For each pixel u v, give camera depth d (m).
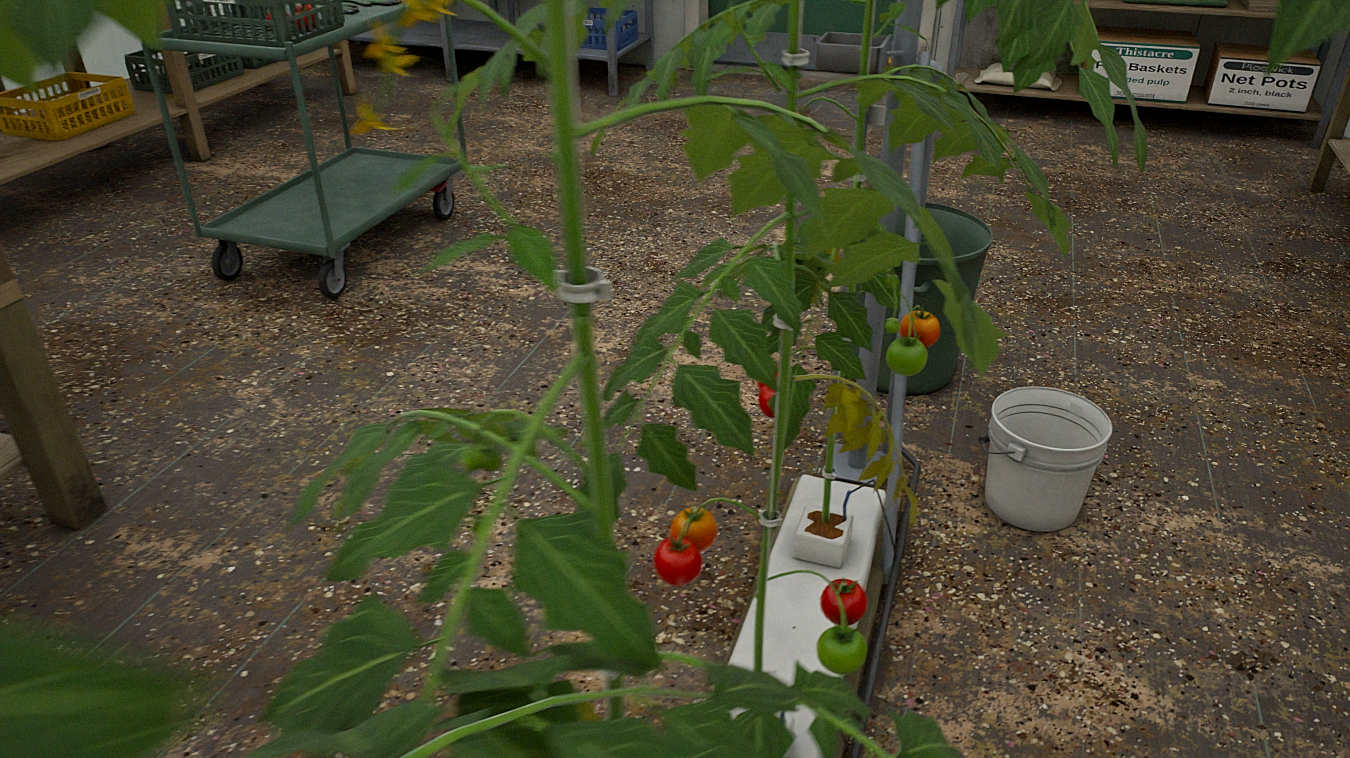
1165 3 4.375
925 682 1.831
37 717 0.084
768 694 0.487
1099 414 2.172
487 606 0.428
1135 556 2.122
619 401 0.968
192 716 0.101
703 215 3.769
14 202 3.924
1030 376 2.757
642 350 0.969
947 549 2.144
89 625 1.963
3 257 1.932
